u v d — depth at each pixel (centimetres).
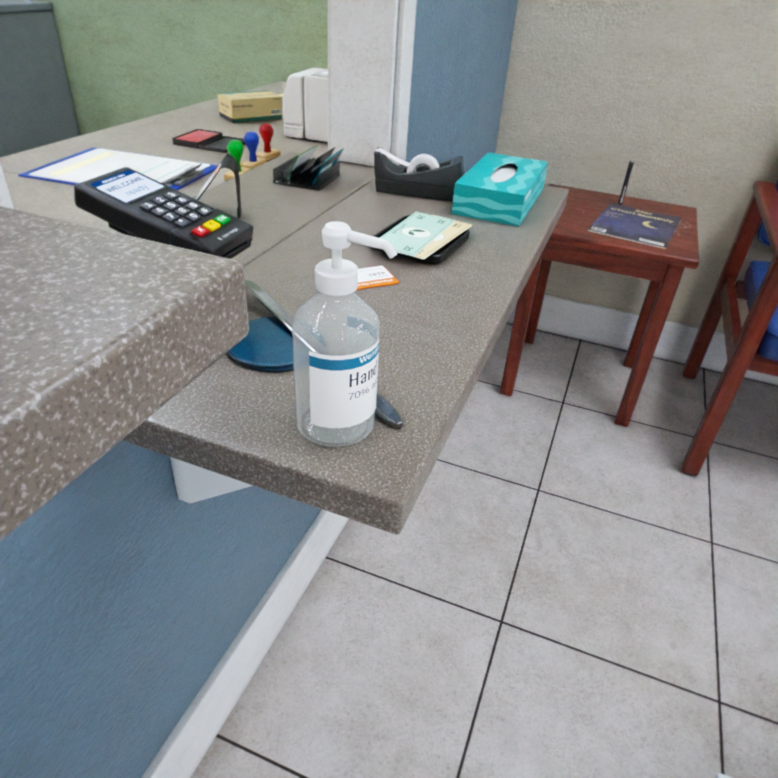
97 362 18.9
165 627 85.8
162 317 21.3
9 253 24.5
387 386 60.1
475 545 147.2
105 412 19.8
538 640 127.5
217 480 74.7
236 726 110.4
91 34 242.1
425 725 112.3
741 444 184.3
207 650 100.1
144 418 21.7
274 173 113.6
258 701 114.2
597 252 163.6
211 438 52.4
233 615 106.1
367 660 121.9
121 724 81.6
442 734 111.1
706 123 181.8
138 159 134.5
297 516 122.5
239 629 110.0
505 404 194.4
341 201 103.7
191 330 22.9
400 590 135.7
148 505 74.6
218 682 103.9
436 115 139.4
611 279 216.2
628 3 173.9
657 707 117.3
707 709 117.6
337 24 108.8
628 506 160.6
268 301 69.9
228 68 228.3
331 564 140.4
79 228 26.9
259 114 170.3
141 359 20.7
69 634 67.1
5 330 19.8
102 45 242.8
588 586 139.3
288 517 118.2
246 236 67.3
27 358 18.6
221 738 108.6
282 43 216.0
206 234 63.7
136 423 21.3
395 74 110.9
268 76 224.2
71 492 61.8
